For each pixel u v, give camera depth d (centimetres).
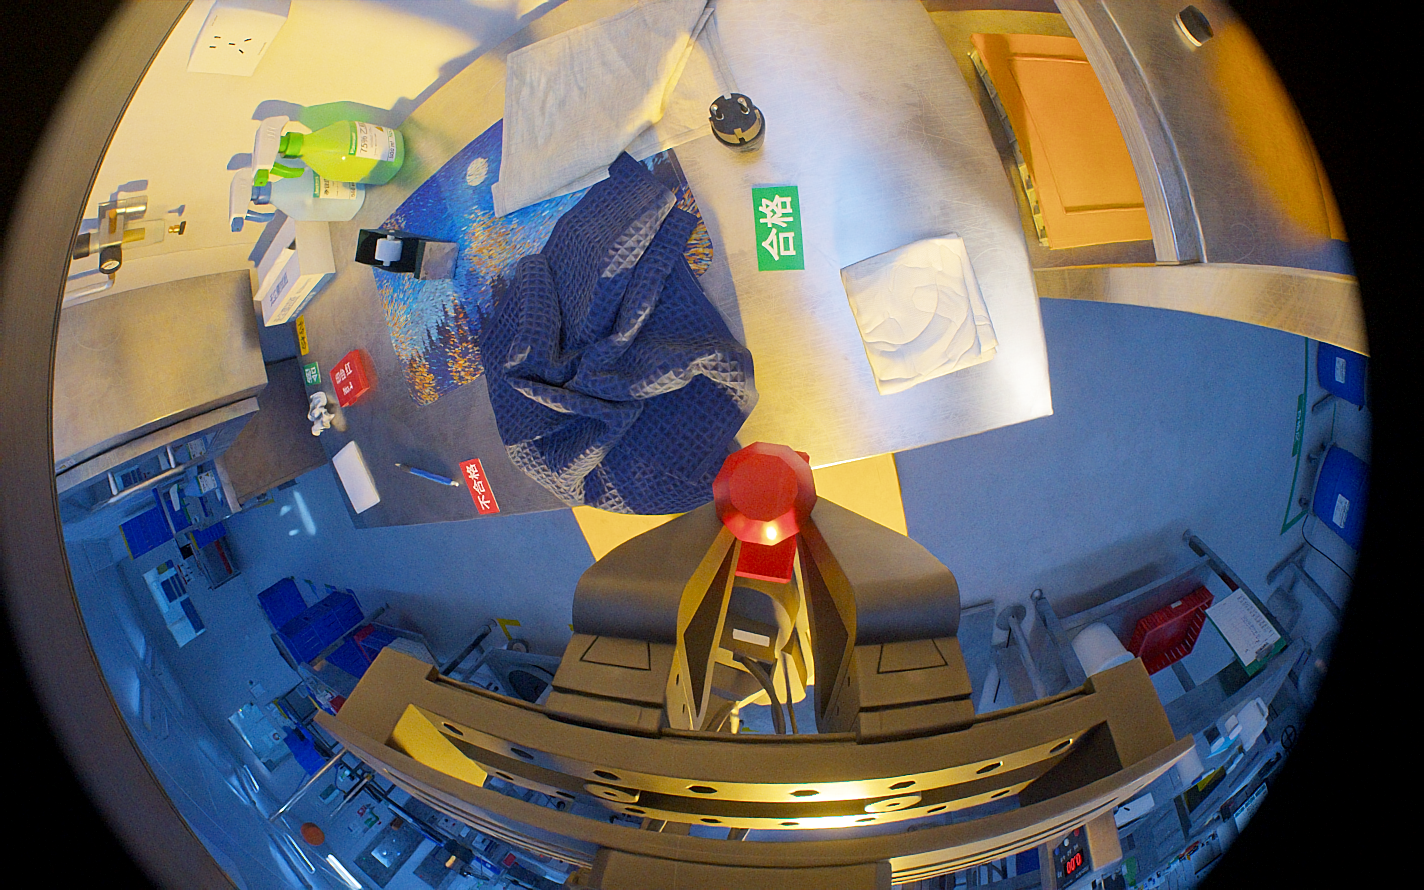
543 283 39.1
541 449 45.0
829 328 35.2
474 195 41.5
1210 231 9.7
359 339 54.3
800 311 35.5
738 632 44.9
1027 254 27.2
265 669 474.1
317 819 395.6
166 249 30.1
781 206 33.3
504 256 42.5
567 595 165.8
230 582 469.0
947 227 29.3
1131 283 18.0
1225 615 38.3
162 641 283.1
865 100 27.9
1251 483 56.3
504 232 41.7
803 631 54.1
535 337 37.1
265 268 50.7
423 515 59.4
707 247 36.2
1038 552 103.0
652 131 34.2
